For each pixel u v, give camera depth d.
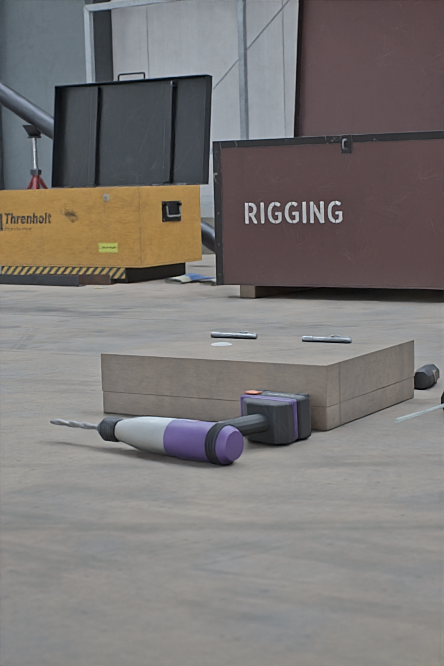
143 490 1.956
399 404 2.635
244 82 7.863
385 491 1.908
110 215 6.049
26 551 1.646
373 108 5.541
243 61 7.848
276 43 8.091
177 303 4.983
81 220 6.138
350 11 5.600
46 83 9.091
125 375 2.591
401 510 1.797
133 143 6.679
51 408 2.702
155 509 1.840
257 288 5.114
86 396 2.843
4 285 6.147
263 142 5.003
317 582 1.486
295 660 1.247
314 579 1.498
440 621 1.345
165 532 1.717
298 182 4.948
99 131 6.790
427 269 4.719
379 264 4.814
